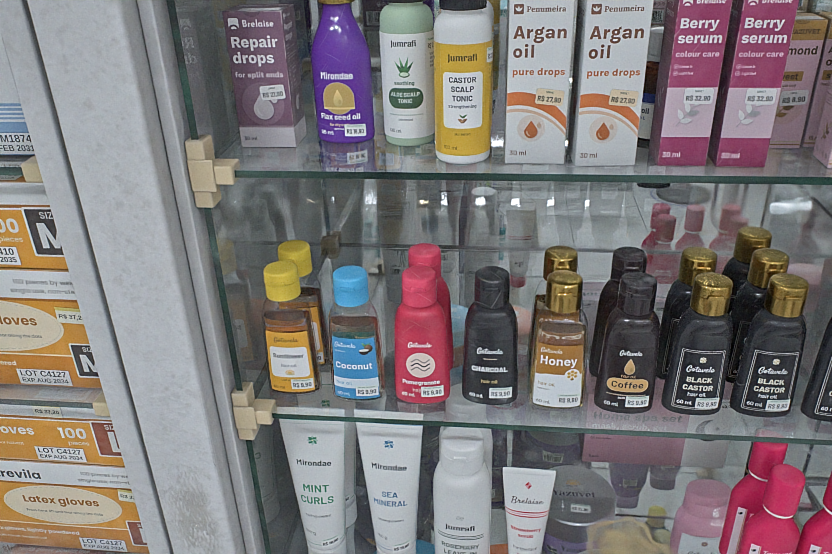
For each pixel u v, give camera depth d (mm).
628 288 511
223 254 544
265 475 659
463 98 455
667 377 554
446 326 555
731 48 433
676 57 432
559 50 439
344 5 485
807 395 546
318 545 665
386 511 639
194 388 534
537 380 557
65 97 438
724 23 421
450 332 600
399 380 574
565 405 562
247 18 479
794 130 481
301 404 672
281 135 515
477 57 445
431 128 513
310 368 581
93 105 439
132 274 493
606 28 427
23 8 428
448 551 650
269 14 476
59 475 667
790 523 601
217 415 568
